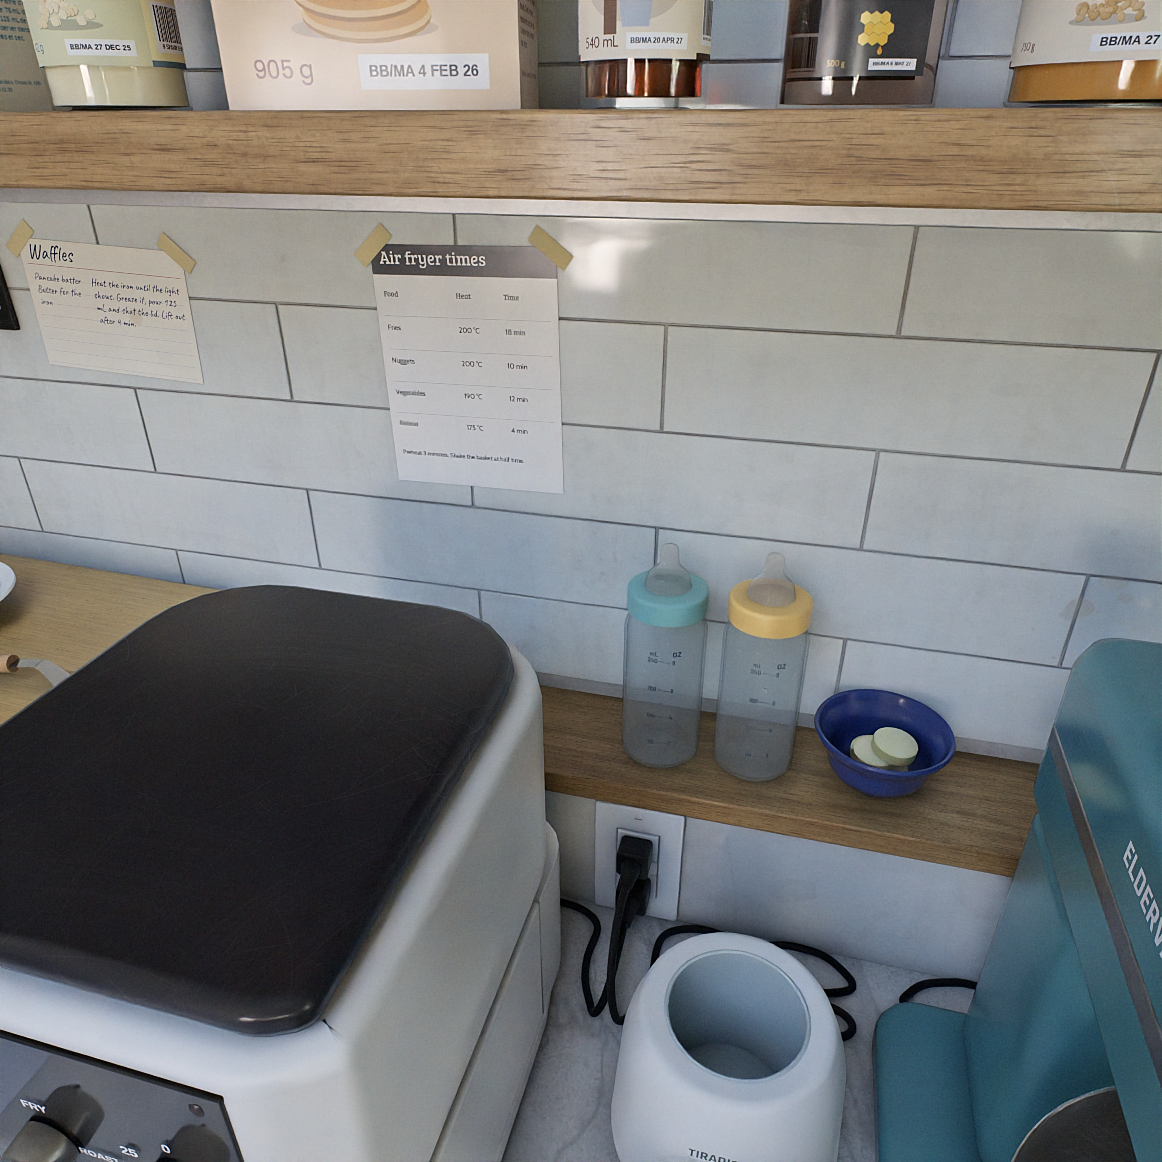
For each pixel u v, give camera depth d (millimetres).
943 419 565
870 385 567
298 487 729
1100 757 386
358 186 360
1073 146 290
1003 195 302
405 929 343
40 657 683
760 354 576
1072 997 419
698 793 637
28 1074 320
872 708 666
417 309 624
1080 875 391
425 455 679
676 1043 480
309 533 746
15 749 407
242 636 497
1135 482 552
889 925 648
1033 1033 448
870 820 613
